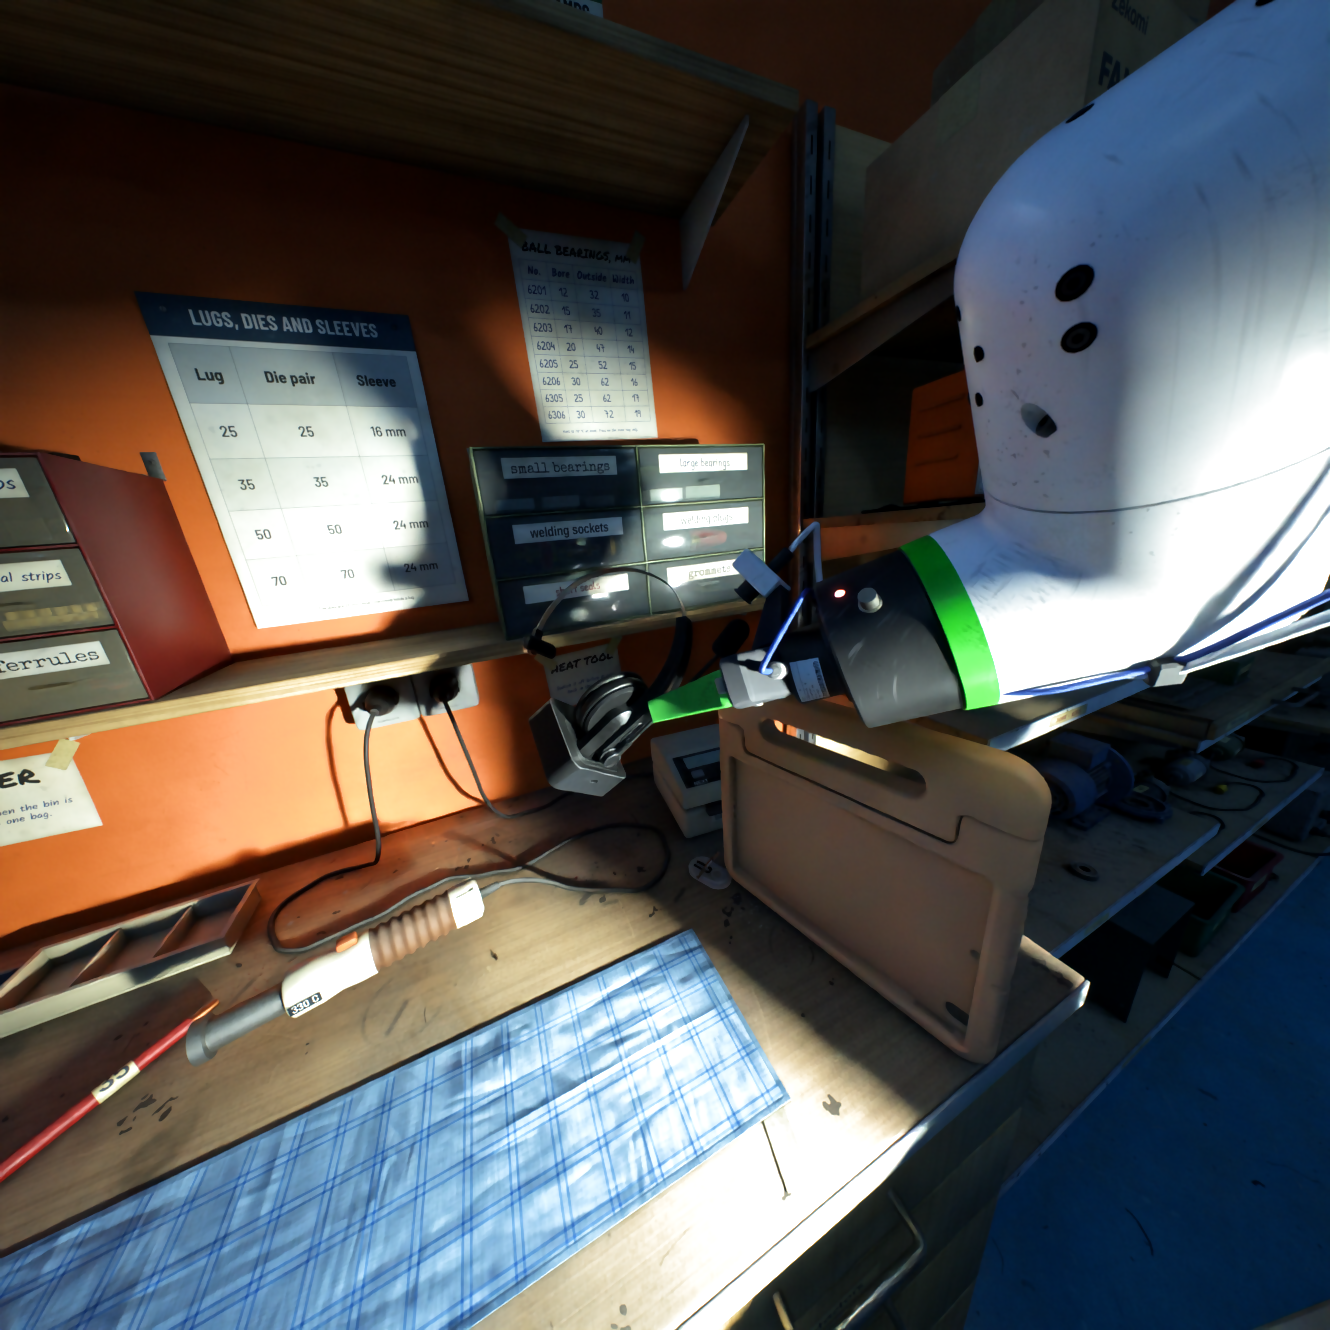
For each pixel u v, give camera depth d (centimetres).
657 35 58.1
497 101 44.6
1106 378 13.0
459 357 57.8
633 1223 27.1
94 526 38.4
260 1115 34.3
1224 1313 67.7
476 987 42.7
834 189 69.7
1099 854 85.7
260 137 46.2
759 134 51.2
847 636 22.5
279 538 54.3
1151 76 11.0
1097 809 96.8
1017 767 26.0
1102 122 11.4
